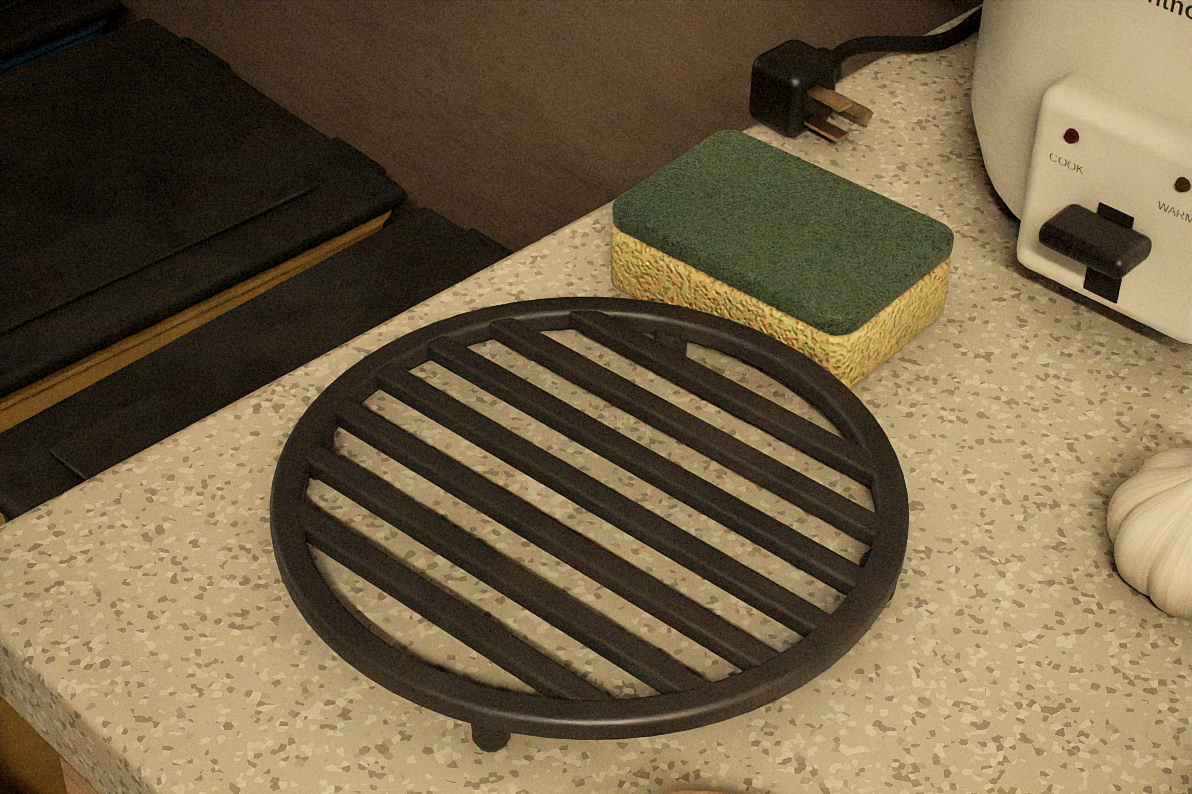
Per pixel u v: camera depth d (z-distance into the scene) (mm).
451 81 1476
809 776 569
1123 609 617
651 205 710
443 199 1547
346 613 587
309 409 652
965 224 760
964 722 584
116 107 1543
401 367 674
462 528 639
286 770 569
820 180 722
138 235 1426
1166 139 648
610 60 1340
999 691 593
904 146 797
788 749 576
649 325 691
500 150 1469
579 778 568
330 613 587
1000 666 600
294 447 638
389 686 573
